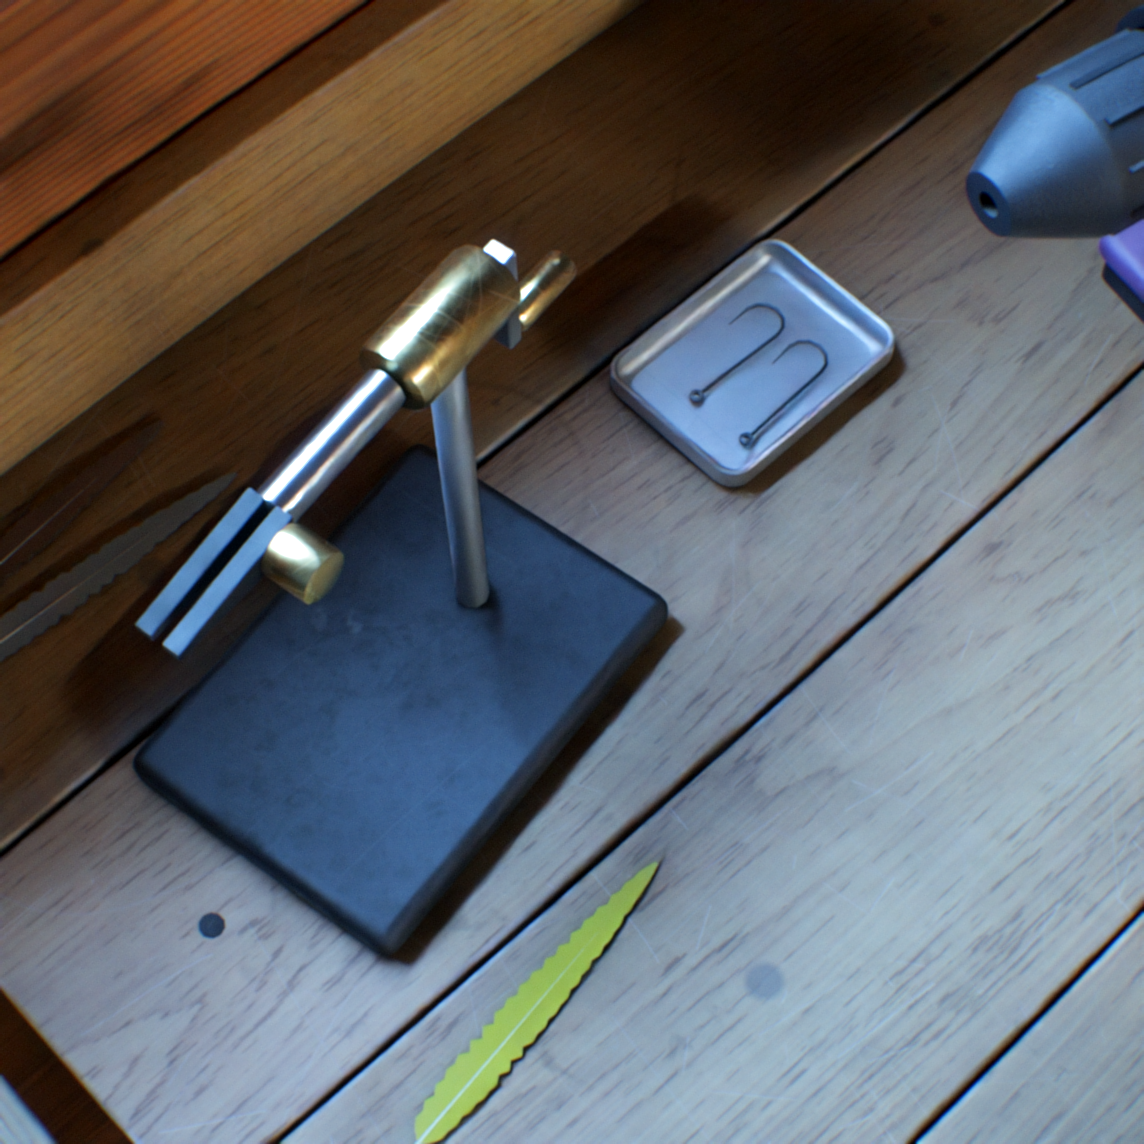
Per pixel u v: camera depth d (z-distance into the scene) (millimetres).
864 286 741
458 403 569
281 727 654
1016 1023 622
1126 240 649
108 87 650
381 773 647
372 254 750
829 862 647
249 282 741
